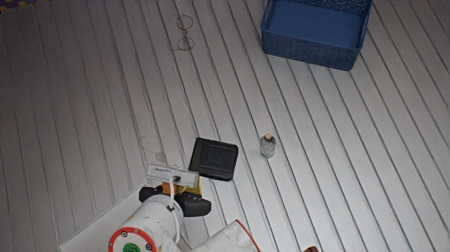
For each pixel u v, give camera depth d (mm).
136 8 1640
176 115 1484
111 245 855
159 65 1553
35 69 1563
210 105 1493
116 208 1303
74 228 1363
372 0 1478
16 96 1528
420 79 1502
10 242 1355
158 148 1445
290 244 1326
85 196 1397
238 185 1393
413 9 1605
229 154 1404
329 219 1360
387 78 1507
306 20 1590
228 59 1567
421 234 1325
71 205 1397
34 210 1387
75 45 1592
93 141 1461
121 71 1563
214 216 1362
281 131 1452
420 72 1511
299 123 1460
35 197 1401
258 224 1349
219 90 1512
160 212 907
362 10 1566
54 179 1420
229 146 1413
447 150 1414
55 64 1567
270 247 1324
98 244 1268
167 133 1462
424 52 1537
